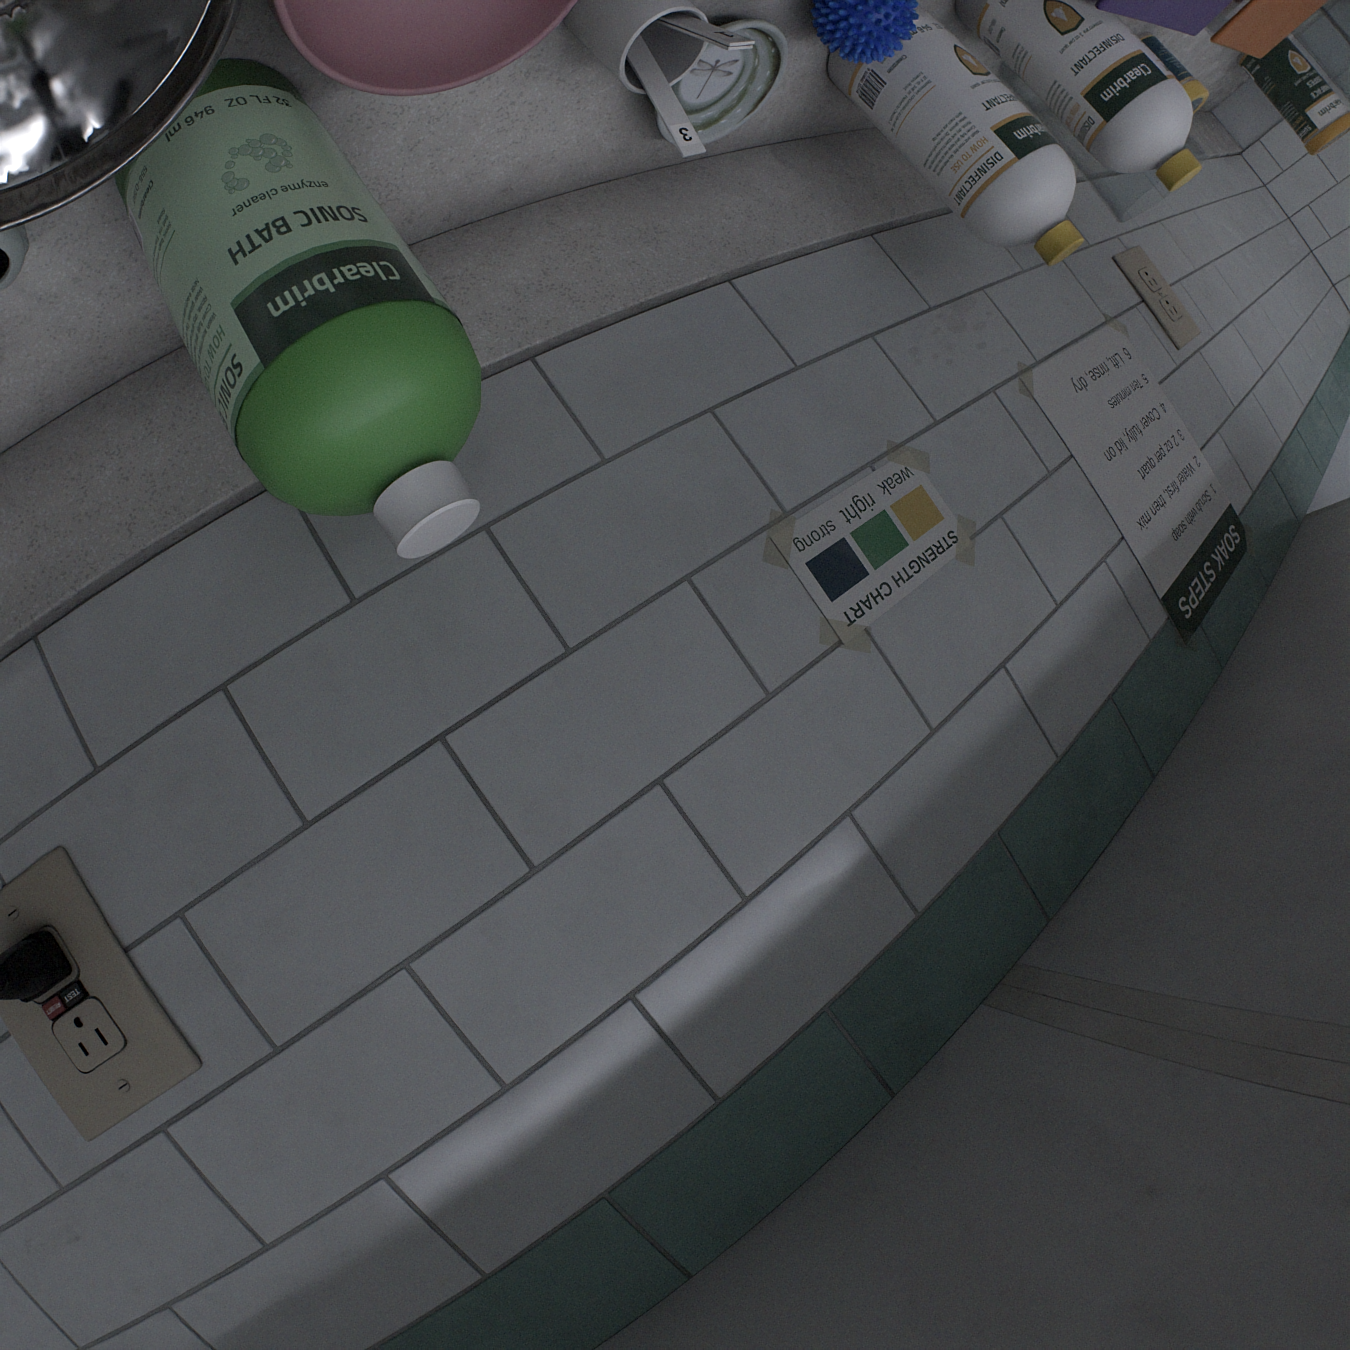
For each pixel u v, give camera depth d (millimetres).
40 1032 221
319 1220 246
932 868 380
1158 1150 210
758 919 343
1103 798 433
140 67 127
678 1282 287
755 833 353
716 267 411
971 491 449
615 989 315
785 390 418
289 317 169
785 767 365
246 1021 260
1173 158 349
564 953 312
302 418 174
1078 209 603
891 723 391
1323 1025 200
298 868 283
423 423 195
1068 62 340
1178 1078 234
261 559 305
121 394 285
